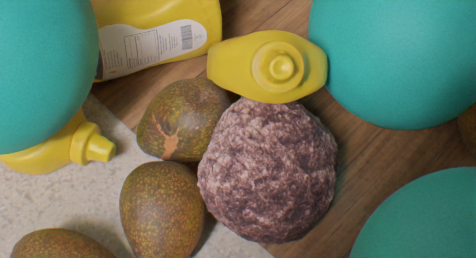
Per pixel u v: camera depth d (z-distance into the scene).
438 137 0.684
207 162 0.563
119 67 0.697
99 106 0.706
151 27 0.669
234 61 0.570
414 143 0.680
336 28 0.597
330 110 0.703
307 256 0.613
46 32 0.511
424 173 0.660
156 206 0.562
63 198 0.646
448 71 0.568
